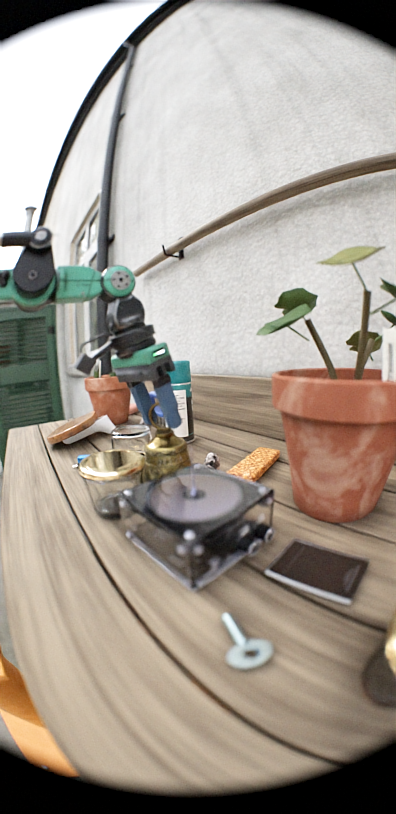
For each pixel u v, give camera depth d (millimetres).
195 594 173
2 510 279
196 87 501
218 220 545
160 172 789
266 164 443
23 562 190
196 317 754
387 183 255
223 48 296
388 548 175
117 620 141
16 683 168
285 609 144
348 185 319
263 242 519
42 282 211
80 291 255
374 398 184
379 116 176
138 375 308
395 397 180
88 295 261
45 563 196
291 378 238
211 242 651
